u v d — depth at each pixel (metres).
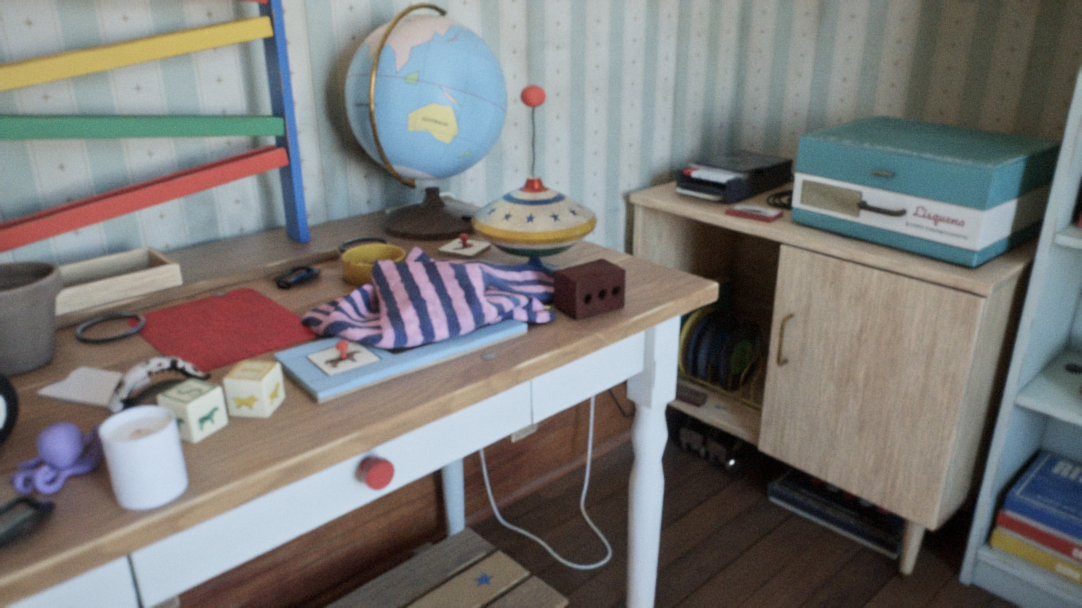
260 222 1.313
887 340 1.486
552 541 1.760
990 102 1.667
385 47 1.179
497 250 1.247
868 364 1.526
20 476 0.672
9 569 0.594
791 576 1.659
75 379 0.855
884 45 1.792
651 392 1.150
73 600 0.680
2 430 0.730
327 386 0.822
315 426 0.777
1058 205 1.337
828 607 1.579
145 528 0.647
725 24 1.988
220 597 1.434
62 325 0.980
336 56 1.323
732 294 2.207
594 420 2.037
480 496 1.826
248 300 1.058
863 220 1.512
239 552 0.775
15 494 0.678
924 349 1.439
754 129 2.084
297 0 1.254
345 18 1.316
